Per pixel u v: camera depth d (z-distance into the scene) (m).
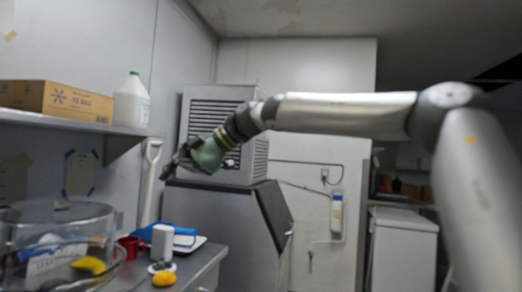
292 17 2.126
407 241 2.269
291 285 2.347
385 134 0.395
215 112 1.820
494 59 2.648
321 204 2.334
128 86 1.243
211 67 2.507
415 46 2.486
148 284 0.900
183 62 2.010
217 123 1.815
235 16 2.177
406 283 2.253
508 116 4.849
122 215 1.448
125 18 1.410
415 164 4.762
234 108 1.794
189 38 2.073
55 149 1.085
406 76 3.366
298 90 2.432
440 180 0.286
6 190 0.919
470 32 2.155
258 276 1.601
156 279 0.890
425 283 2.224
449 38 2.282
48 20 1.024
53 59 1.053
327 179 2.331
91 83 1.231
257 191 1.638
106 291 0.839
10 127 0.923
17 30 0.924
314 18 2.116
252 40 2.550
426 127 0.338
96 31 1.240
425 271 2.229
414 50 2.576
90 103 0.951
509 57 2.543
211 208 1.686
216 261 1.178
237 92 1.800
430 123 0.333
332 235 2.301
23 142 0.966
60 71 1.084
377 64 3.022
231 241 1.647
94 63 1.240
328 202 2.323
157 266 0.982
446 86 0.342
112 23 1.328
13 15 0.906
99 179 1.312
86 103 0.935
